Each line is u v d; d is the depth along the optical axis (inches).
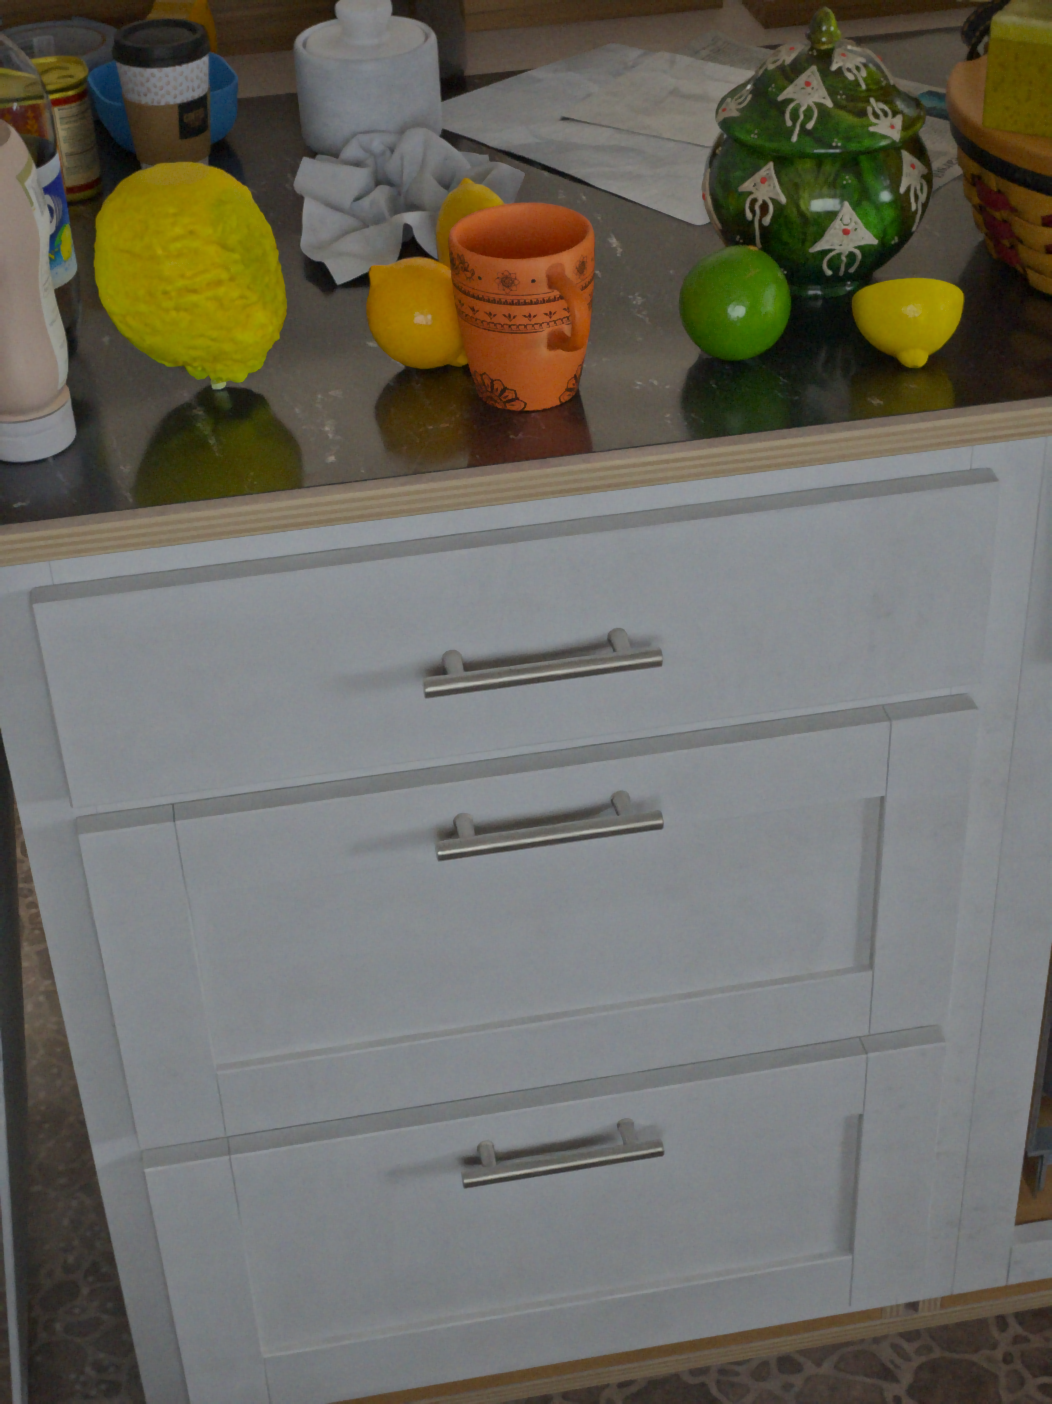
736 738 52.76
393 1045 56.17
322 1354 62.35
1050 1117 70.71
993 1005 60.33
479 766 52.24
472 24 69.48
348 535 48.35
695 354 50.94
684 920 55.91
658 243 56.02
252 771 50.52
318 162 57.58
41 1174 79.49
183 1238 58.72
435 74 60.21
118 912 52.13
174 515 45.99
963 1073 61.65
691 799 53.31
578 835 51.69
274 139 62.79
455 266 47.48
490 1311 62.95
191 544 47.78
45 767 50.37
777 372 50.06
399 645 49.29
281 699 49.54
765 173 50.76
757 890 55.78
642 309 52.96
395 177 58.47
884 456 48.30
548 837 51.59
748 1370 71.44
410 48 59.33
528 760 52.36
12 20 66.83
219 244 47.06
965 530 50.27
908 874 55.96
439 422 48.74
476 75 66.39
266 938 53.80
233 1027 55.24
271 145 62.43
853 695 52.39
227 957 53.92
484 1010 56.43
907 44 67.16
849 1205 63.26
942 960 57.91
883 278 53.85
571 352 48.32
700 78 65.20
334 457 47.63
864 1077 59.90
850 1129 61.45
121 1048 54.55
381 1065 56.44
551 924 55.19
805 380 49.69
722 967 57.07
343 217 56.75
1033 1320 72.62
